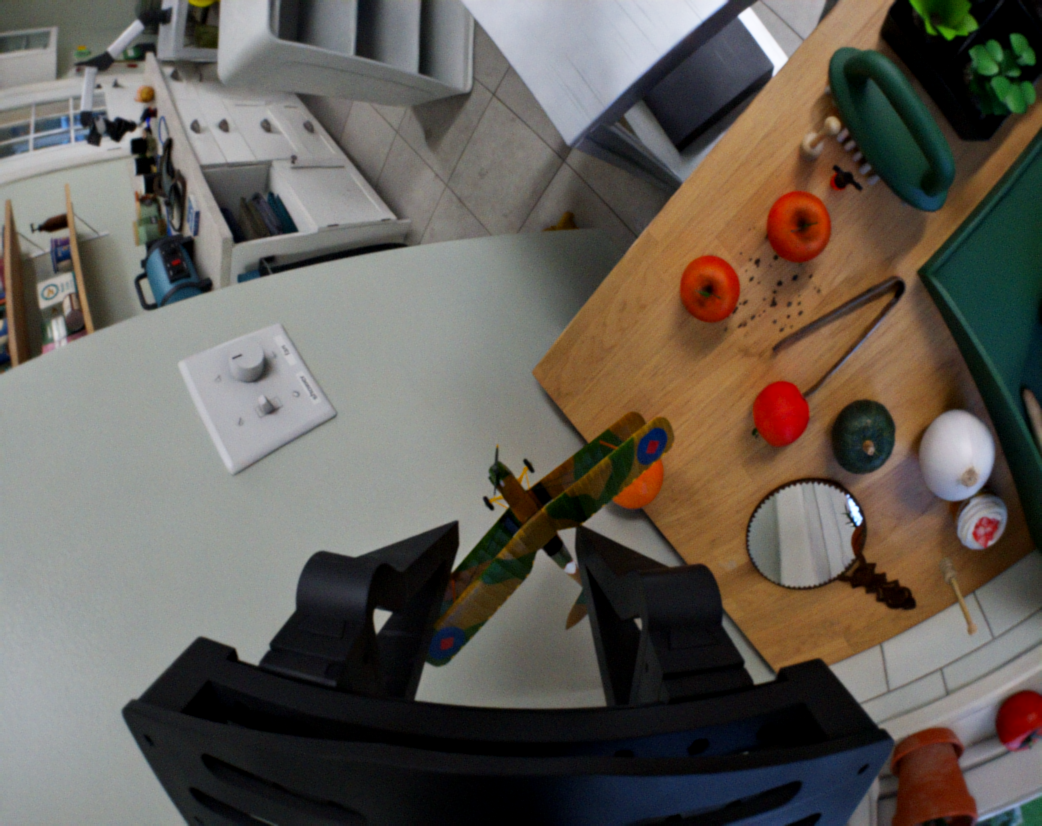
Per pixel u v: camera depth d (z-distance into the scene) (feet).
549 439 1.684
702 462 1.486
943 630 1.046
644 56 0.971
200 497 0.723
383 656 0.332
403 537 1.043
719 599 0.263
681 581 0.273
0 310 1.691
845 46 0.765
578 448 1.776
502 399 1.634
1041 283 0.633
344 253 4.523
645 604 0.263
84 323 2.655
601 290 1.446
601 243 3.901
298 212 4.081
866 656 1.326
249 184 4.025
